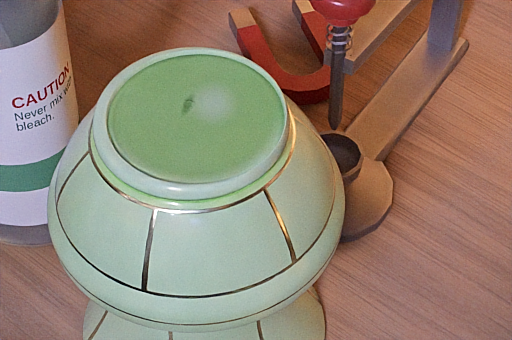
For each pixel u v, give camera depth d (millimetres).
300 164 439
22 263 560
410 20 666
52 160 524
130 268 429
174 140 431
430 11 670
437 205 581
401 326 536
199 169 423
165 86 448
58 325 538
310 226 441
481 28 661
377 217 569
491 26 662
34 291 550
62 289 551
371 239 568
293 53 649
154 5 675
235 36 654
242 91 446
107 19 668
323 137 574
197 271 424
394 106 612
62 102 509
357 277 554
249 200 423
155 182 417
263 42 640
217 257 423
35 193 534
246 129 434
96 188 431
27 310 543
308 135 451
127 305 435
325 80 621
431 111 621
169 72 452
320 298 547
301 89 617
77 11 673
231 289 430
